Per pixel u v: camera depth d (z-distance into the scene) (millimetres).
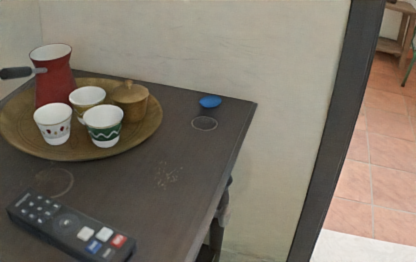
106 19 770
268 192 886
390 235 1186
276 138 802
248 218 950
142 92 638
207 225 480
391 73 2319
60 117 605
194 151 597
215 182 540
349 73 665
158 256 428
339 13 627
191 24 723
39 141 591
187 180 540
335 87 688
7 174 524
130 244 412
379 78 2234
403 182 1420
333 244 1153
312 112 745
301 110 750
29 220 427
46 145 583
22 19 758
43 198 460
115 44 796
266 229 952
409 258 1096
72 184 518
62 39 829
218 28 711
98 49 815
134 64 809
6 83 758
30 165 545
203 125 659
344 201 1323
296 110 754
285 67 713
